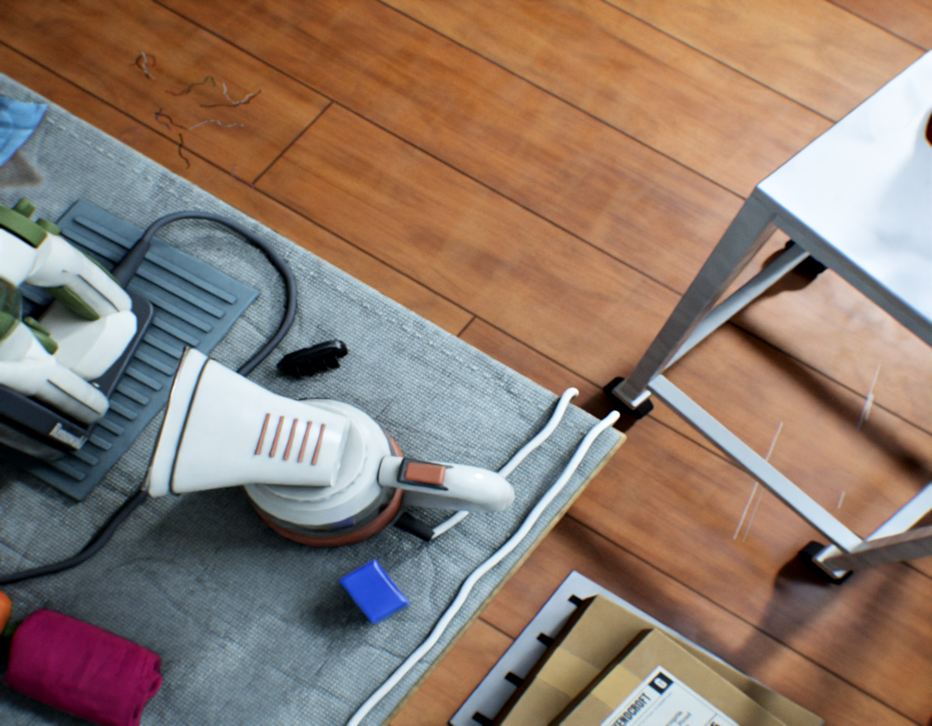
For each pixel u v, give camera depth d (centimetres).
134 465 85.2
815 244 93.1
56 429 75.7
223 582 83.1
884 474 173.7
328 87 190.2
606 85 190.4
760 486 173.2
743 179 186.1
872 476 173.6
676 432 175.3
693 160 186.9
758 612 168.4
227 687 81.2
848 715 164.7
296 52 191.8
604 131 188.2
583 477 85.3
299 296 88.7
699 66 191.3
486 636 167.4
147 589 82.9
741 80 190.7
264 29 192.9
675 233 183.6
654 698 140.7
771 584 169.4
